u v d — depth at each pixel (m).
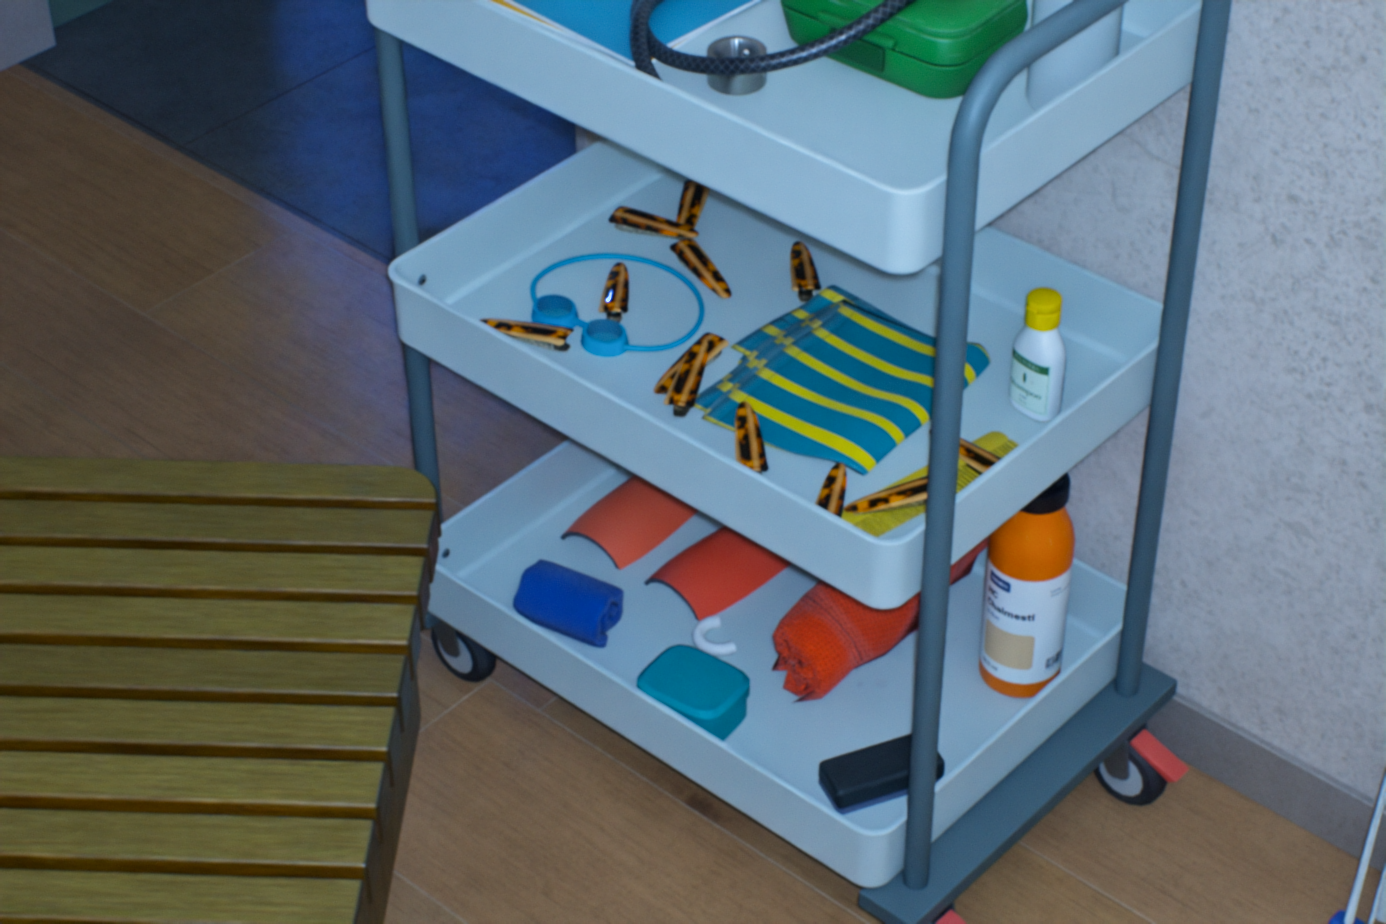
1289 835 2.343
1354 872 2.309
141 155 3.235
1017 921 2.268
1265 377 2.134
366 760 1.548
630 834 2.350
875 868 2.123
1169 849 2.331
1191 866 2.315
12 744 1.554
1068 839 2.341
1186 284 2.041
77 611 1.637
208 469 1.745
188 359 2.908
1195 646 2.342
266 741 1.547
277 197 3.159
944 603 1.951
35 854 1.479
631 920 2.272
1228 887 2.296
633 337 2.214
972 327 2.221
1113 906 2.280
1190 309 2.153
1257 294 2.097
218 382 2.874
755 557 2.429
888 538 2.010
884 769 2.203
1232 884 2.299
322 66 3.398
